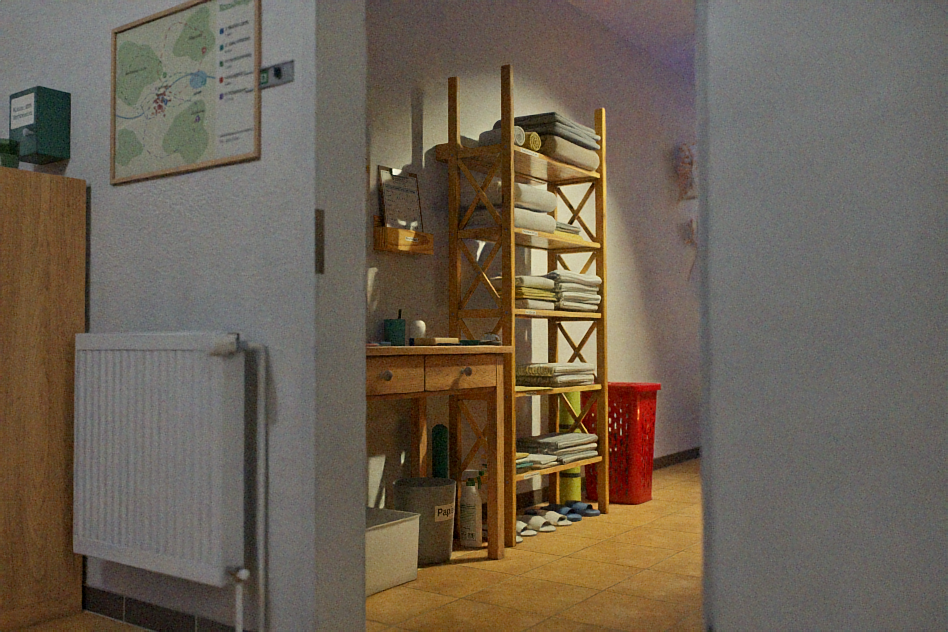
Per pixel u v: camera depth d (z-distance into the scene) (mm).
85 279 2582
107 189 2527
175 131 2343
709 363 1471
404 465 3388
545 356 4273
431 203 3563
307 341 2024
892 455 1232
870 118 1260
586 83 4684
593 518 3843
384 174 3317
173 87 2352
